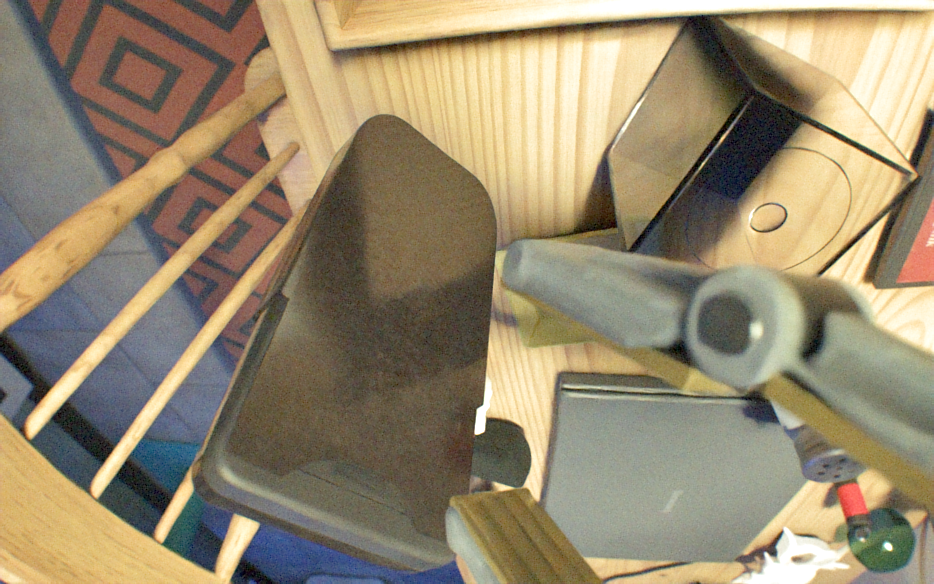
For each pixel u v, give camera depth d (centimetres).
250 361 15.4
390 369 18.0
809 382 6.4
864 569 65.9
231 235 133.3
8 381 173.8
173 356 175.3
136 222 132.9
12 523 32.7
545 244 12.1
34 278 31.5
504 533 13.4
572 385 38.6
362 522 14.9
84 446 216.6
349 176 21.5
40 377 196.3
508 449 42.0
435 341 20.1
